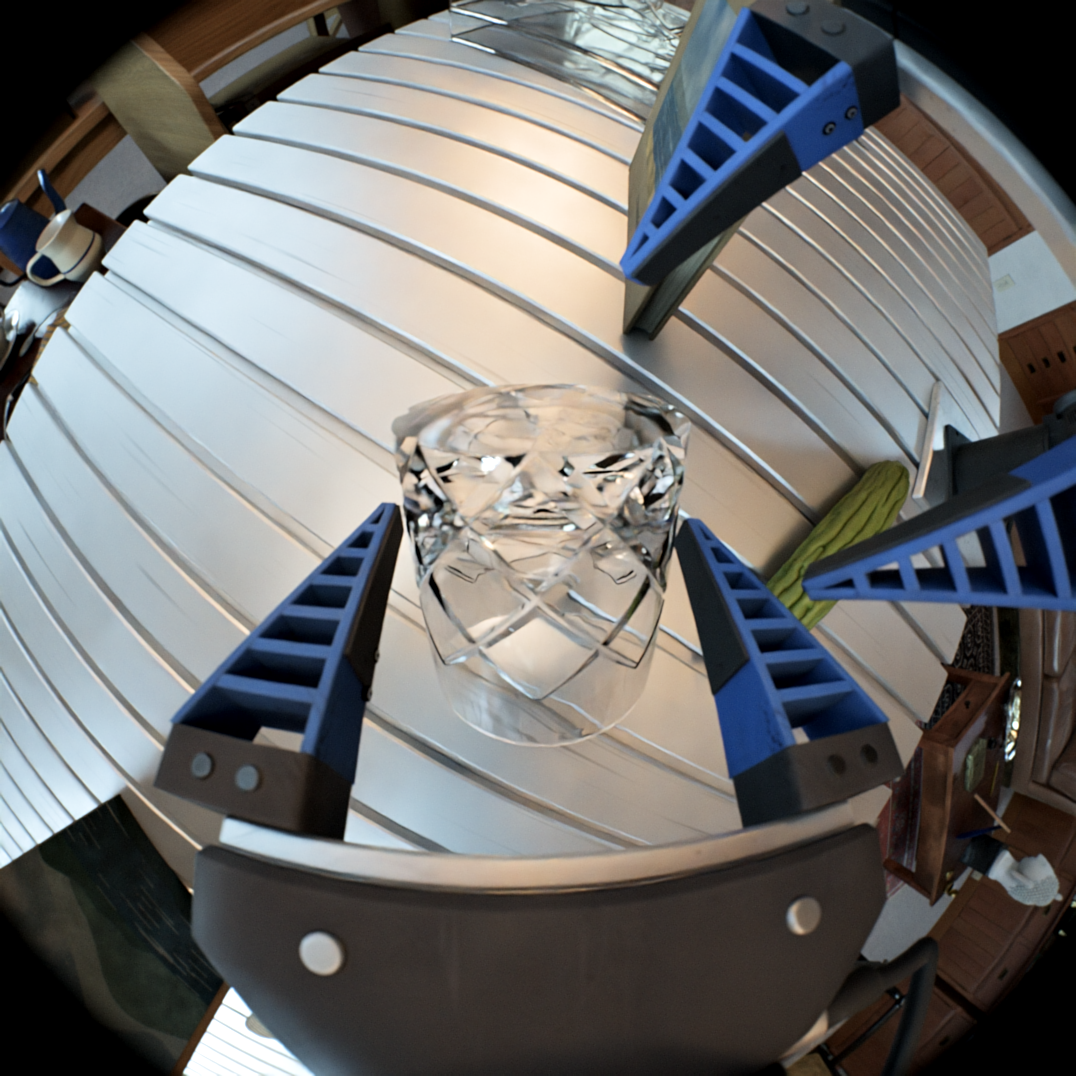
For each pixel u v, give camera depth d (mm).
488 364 192
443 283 191
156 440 169
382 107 190
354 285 186
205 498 173
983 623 1145
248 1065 137
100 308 162
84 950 60
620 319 201
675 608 199
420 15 380
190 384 173
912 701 220
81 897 82
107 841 123
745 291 217
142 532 167
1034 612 955
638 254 73
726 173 52
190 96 169
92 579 162
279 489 179
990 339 262
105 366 174
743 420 207
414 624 187
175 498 171
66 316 156
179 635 168
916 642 221
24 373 258
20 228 157
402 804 179
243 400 177
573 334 206
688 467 202
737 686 77
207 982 112
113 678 160
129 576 165
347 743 66
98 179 751
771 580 194
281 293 181
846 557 63
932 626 224
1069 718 828
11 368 252
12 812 127
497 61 203
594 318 200
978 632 1138
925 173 865
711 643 88
